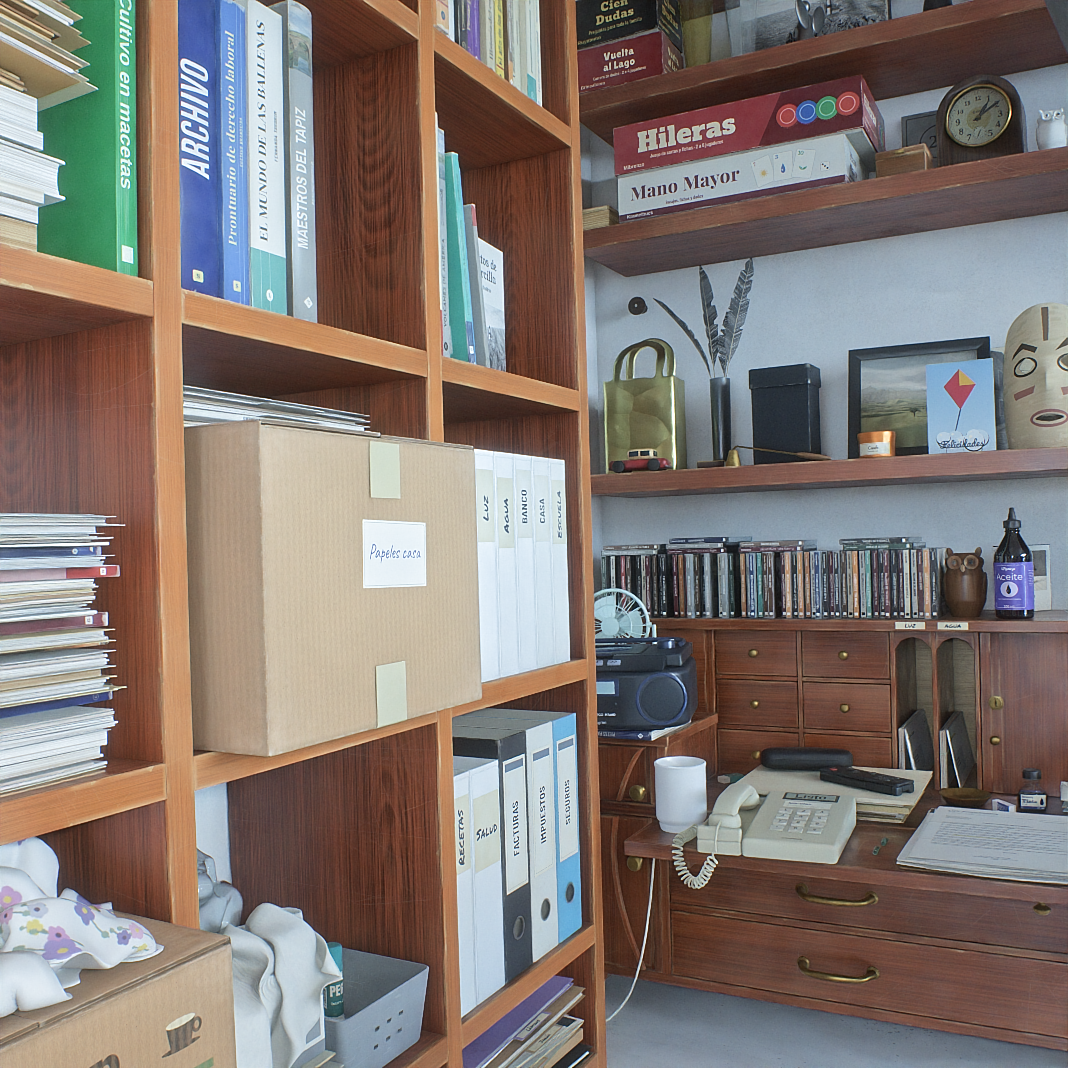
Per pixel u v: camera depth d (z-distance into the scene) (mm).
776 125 1979
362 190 1260
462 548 1146
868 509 2152
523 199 1614
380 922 1257
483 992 1306
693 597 2047
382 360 1140
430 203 1231
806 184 1955
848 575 1914
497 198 1636
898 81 2039
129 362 877
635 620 2017
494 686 1330
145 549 869
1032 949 1513
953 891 1362
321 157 1290
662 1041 1720
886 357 2053
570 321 1577
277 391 1290
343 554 968
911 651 2032
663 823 1628
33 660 761
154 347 862
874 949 1619
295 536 909
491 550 1355
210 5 946
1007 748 1773
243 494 883
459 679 1134
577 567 1575
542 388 1468
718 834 1497
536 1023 1406
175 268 883
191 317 899
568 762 1530
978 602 1840
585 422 1587
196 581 909
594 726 1584
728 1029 1755
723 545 2032
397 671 1032
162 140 873
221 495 894
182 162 912
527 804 1420
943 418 1871
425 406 1219
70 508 914
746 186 2010
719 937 1740
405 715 1042
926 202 1904
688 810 1607
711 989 1746
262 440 877
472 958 1286
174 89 885
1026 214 1984
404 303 1232
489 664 1343
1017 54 1924
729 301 2289
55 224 885
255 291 988
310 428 939
